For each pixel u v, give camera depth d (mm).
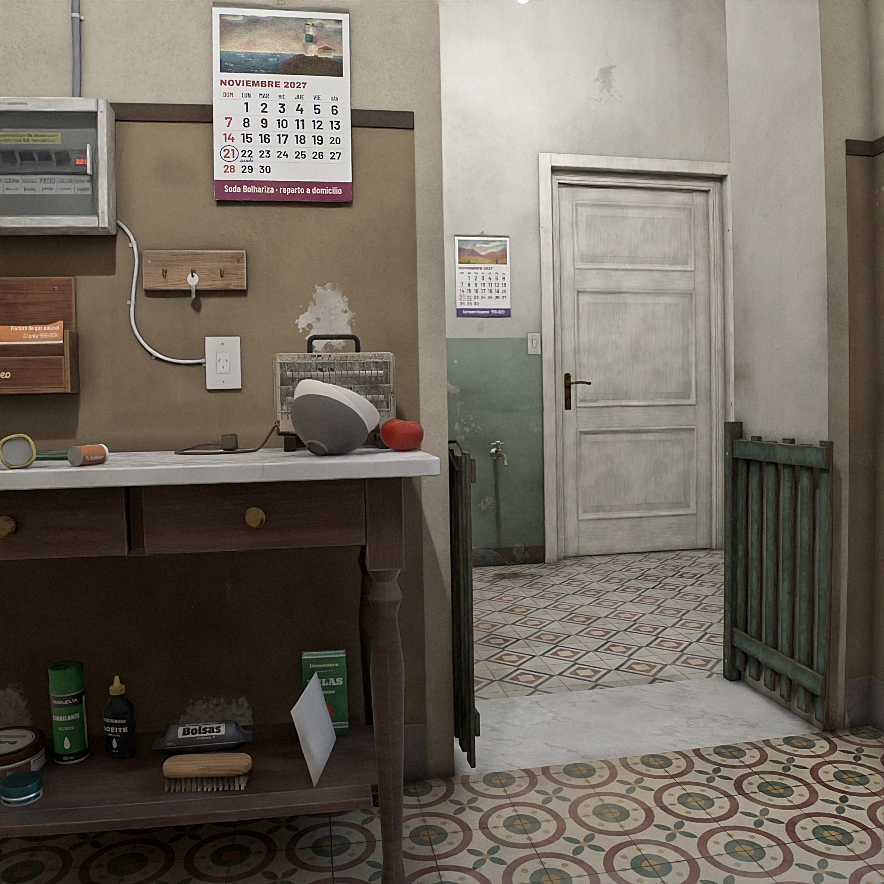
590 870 1398
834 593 1946
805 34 1936
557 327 4235
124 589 1640
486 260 4083
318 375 1538
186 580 1663
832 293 1911
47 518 1187
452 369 4079
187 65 1621
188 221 1634
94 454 1222
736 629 2317
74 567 1620
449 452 1844
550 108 4119
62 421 1605
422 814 1616
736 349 2341
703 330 4433
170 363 1639
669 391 4413
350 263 1698
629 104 4196
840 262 1912
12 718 1609
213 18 1614
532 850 1471
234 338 1653
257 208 1658
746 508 2281
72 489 1192
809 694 1972
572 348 4298
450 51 4012
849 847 1428
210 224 1642
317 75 1657
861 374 1932
